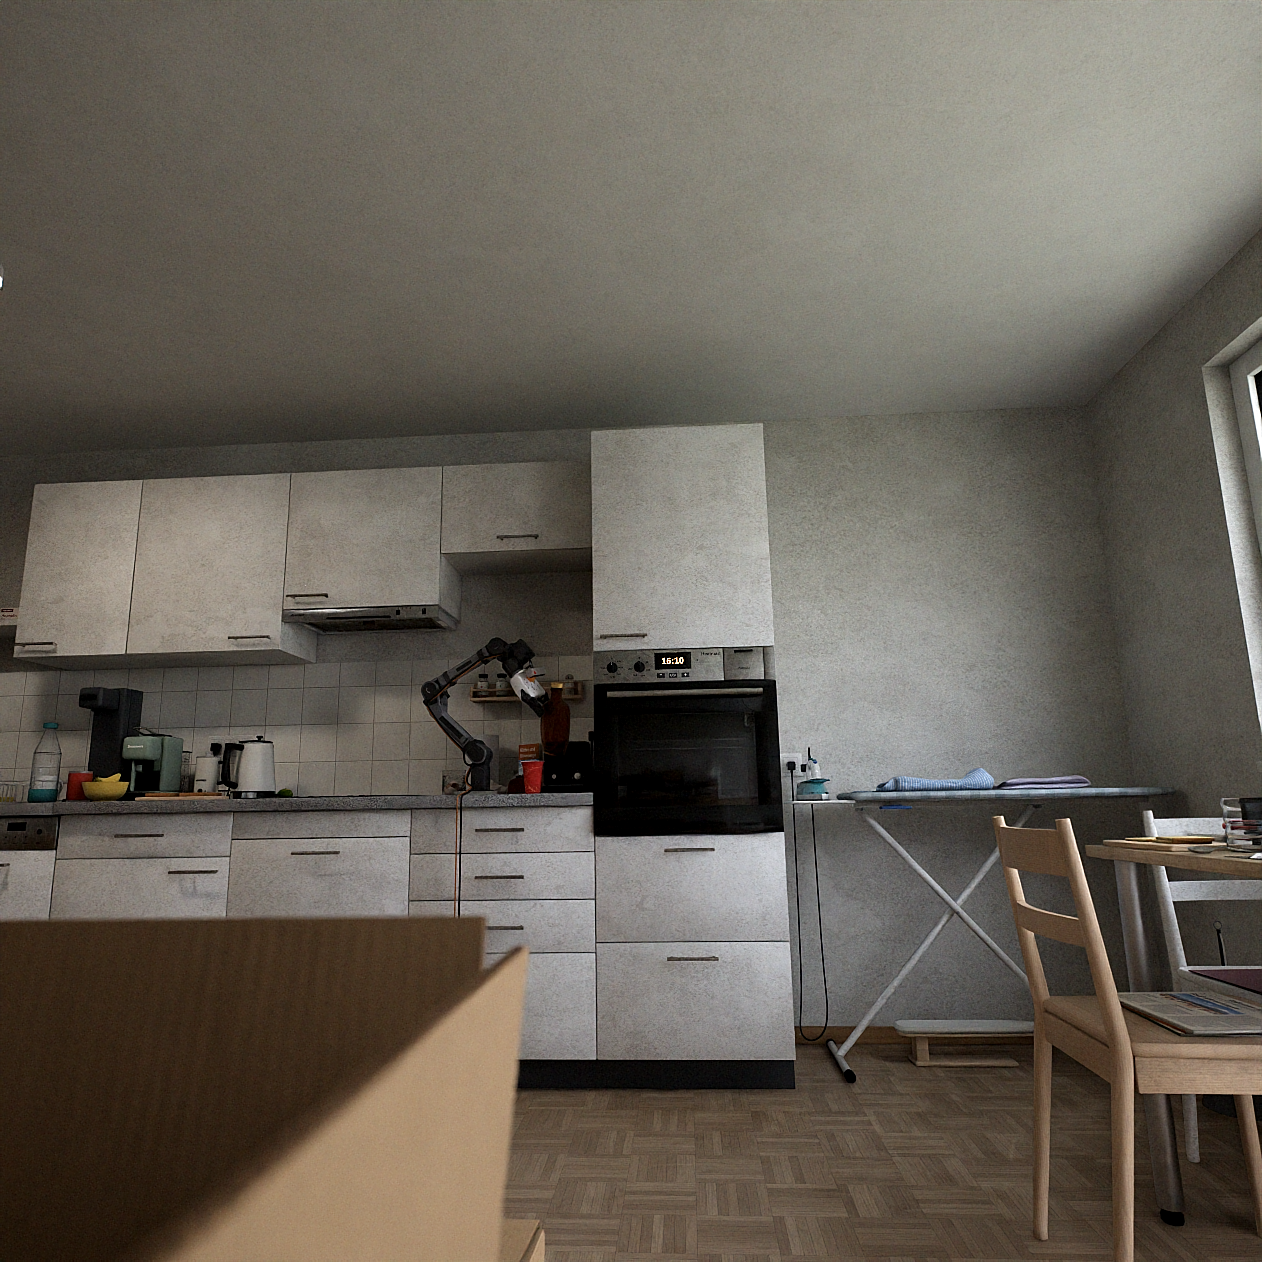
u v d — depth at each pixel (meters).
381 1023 0.290
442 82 1.894
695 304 2.751
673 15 1.743
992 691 3.305
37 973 0.304
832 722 3.325
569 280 2.614
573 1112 2.449
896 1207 1.842
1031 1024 2.844
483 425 3.594
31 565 3.337
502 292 2.669
